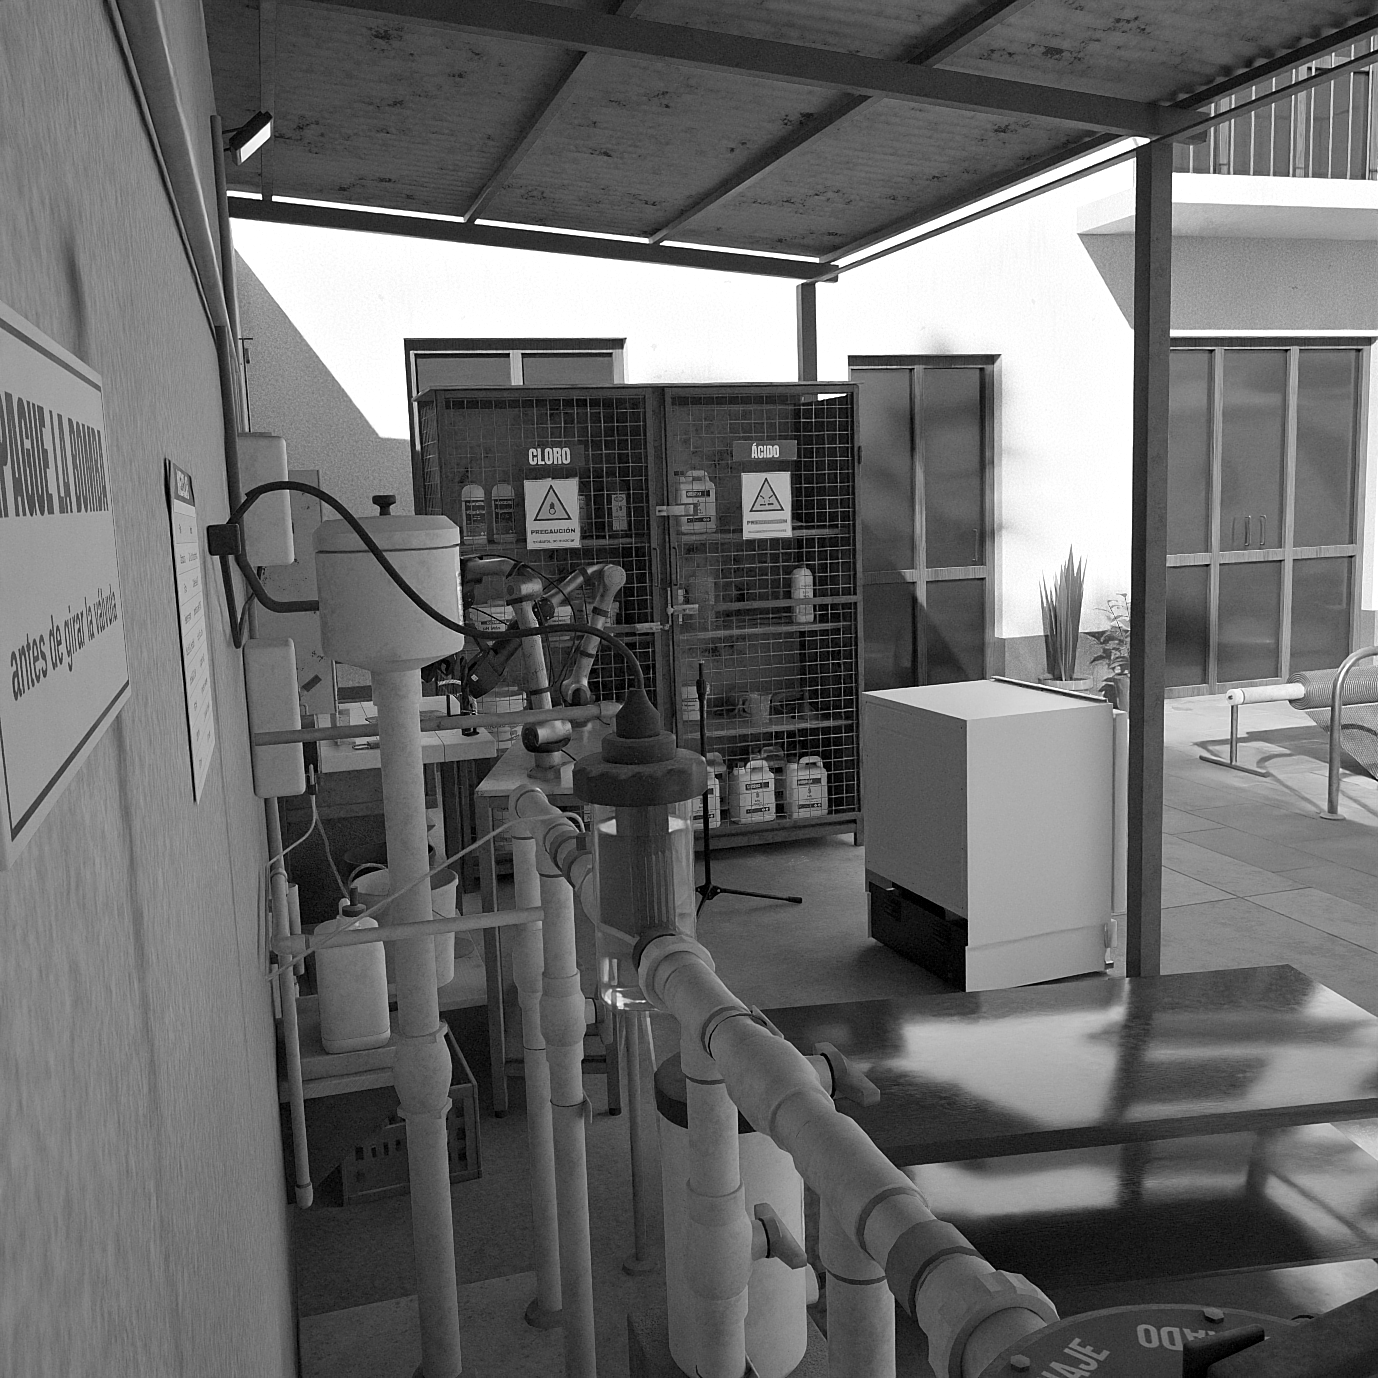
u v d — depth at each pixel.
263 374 6.831
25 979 0.294
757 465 5.831
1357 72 8.673
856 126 4.059
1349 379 8.956
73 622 0.383
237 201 5.213
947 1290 0.789
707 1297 1.289
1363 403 8.965
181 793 0.757
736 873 5.228
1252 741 7.386
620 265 7.296
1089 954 4.006
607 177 4.829
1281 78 8.513
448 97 3.985
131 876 0.497
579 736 3.766
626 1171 2.980
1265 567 8.947
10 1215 0.262
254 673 2.261
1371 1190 2.490
